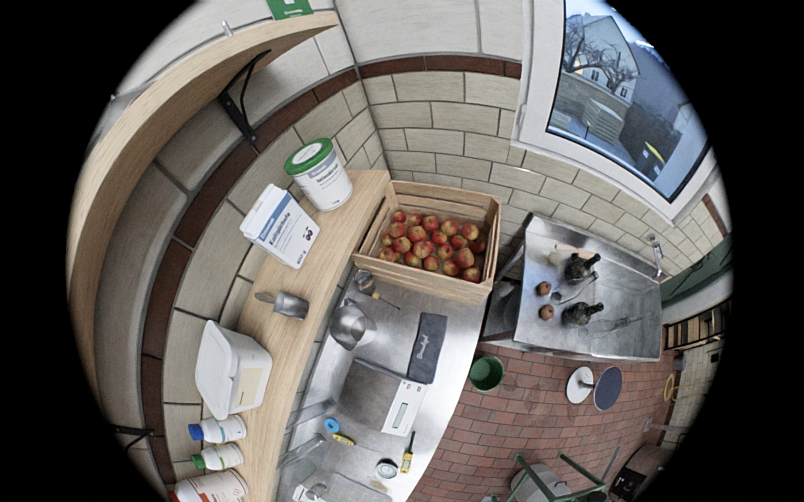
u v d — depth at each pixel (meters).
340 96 0.429
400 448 0.527
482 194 0.655
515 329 0.686
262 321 0.324
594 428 0.697
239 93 0.177
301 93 0.315
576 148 0.414
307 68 0.277
